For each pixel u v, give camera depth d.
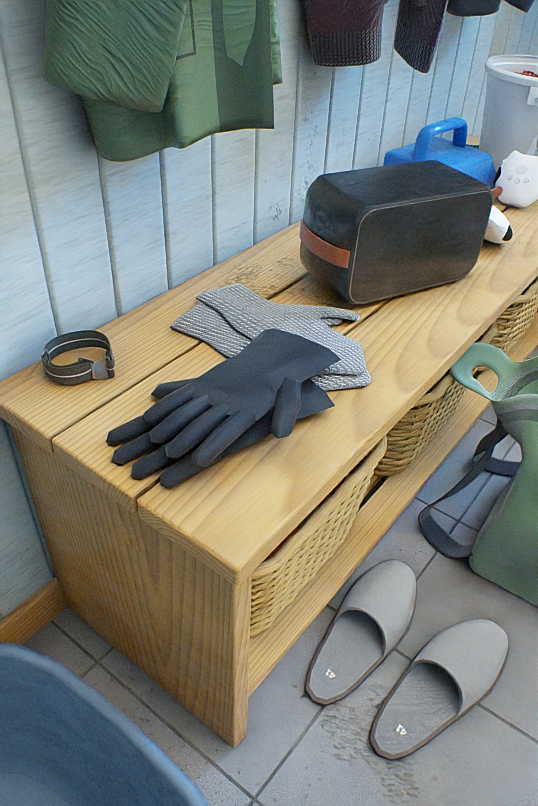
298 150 1.010
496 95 1.185
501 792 0.818
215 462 0.631
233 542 0.565
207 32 0.605
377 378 0.755
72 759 0.763
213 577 0.624
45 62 0.567
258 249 1.000
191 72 0.615
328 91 1.006
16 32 0.575
